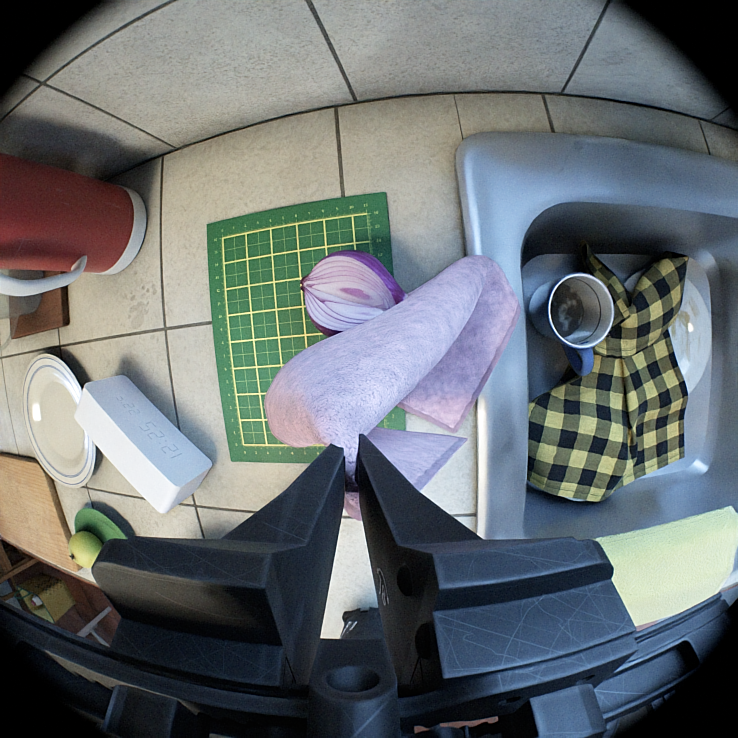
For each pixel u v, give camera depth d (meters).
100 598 1.770
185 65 0.213
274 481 0.384
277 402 0.181
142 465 0.331
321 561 0.083
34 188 0.215
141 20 0.146
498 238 0.312
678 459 0.446
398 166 0.323
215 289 0.365
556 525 0.427
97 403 0.333
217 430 0.388
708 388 0.422
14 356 0.450
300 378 0.167
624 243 0.411
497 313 0.308
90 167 0.333
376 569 0.092
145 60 0.191
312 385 0.147
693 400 0.433
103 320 0.400
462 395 0.333
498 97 0.295
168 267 0.375
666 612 0.319
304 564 0.067
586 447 0.425
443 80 0.281
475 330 0.317
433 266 0.330
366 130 0.322
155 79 0.219
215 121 0.317
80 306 0.406
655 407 0.430
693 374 0.416
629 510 0.414
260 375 0.368
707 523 0.313
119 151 0.322
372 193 0.328
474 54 0.235
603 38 0.178
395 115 0.315
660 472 0.451
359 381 0.139
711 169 0.250
